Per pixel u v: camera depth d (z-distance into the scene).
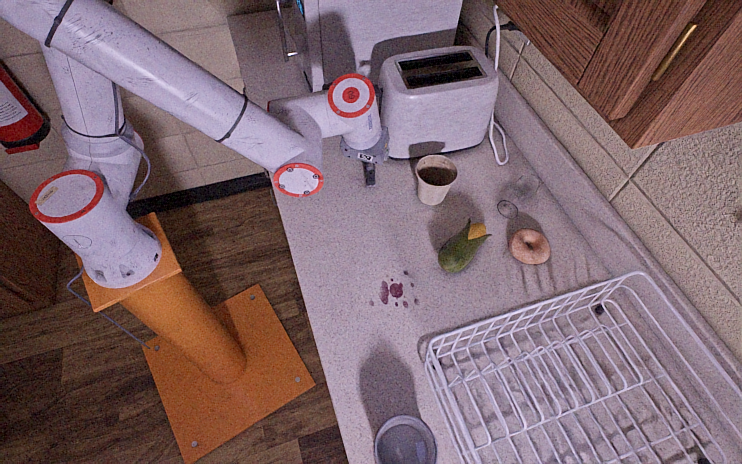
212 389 1.514
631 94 0.359
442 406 0.699
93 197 0.694
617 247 0.809
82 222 0.685
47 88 1.348
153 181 1.806
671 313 0.730
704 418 0.699
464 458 0.657
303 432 1.455
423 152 0.983
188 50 1.395
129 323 1.655
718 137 0.599
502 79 1.027
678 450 0.671
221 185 1.953
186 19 1.314
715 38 0.300
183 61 0.508
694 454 0.668
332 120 0.690
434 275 0.835
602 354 0.755
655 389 0.723
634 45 0.340
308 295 0.804
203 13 1.315
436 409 0.696
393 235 0.885
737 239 0.610
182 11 1.291
